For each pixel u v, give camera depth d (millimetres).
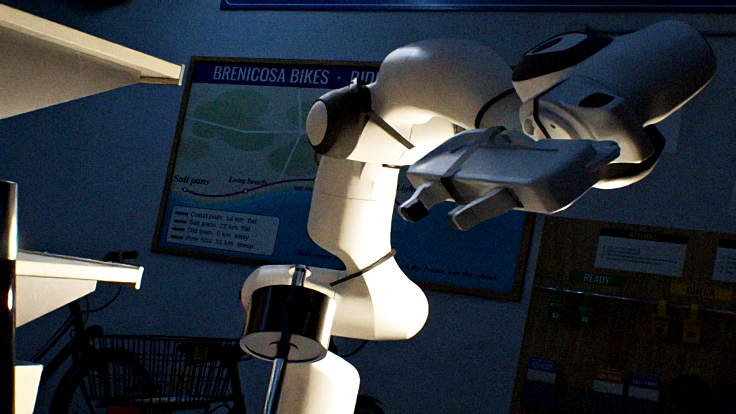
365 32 4478
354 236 1463
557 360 3849
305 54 4595
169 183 4798
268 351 968
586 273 3894
